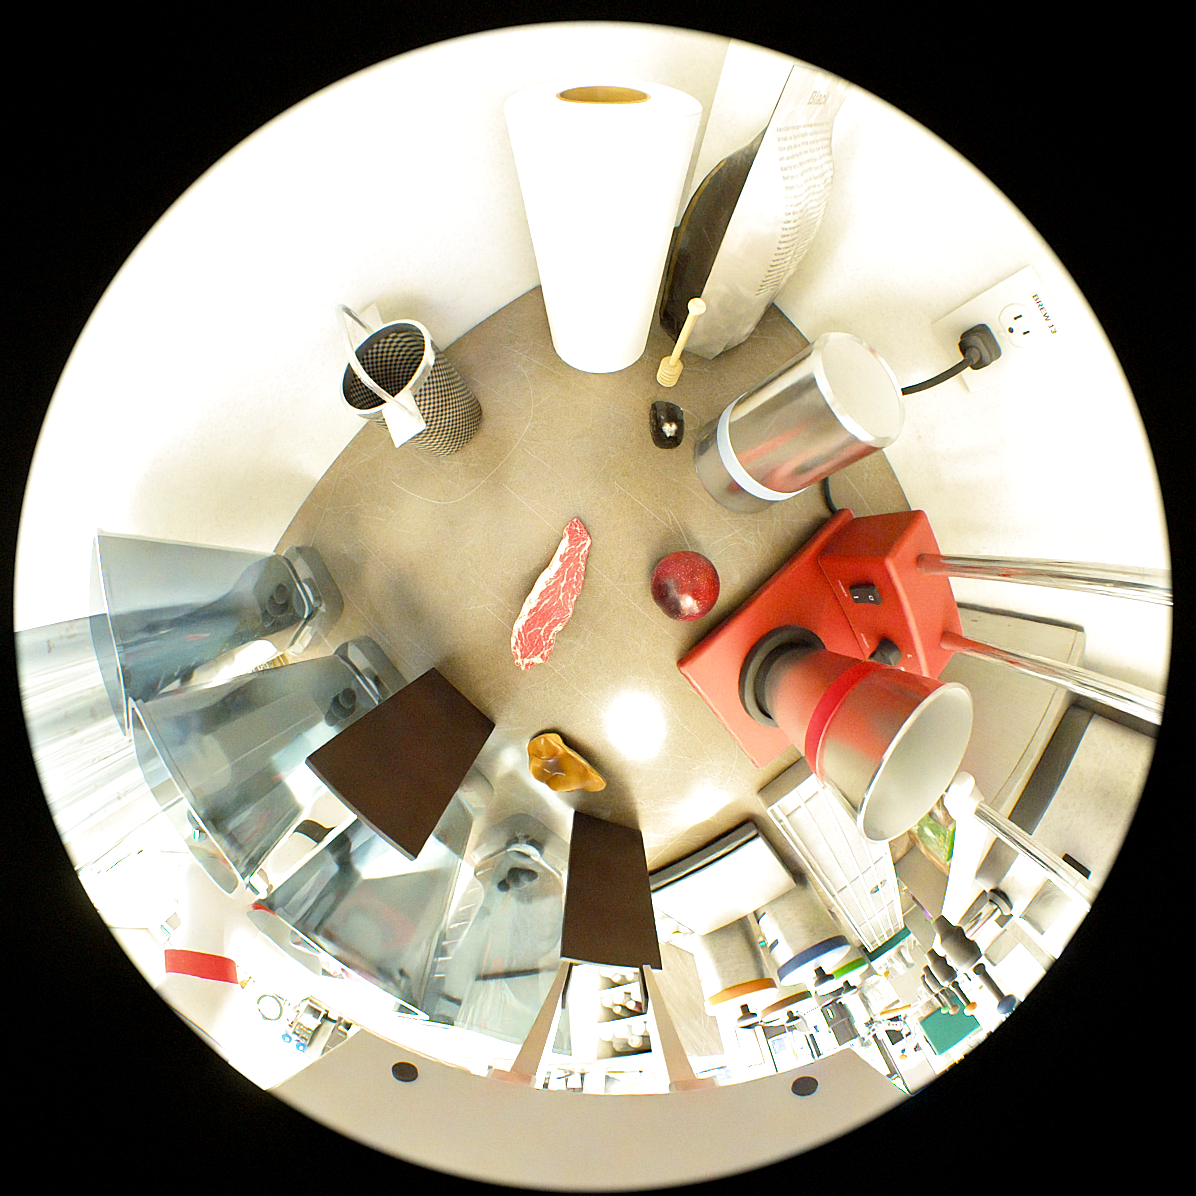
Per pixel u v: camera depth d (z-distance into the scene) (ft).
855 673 0.503
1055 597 0.351
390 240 0.359
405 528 0.921
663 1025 0.173
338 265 0.330
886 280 0.378
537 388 0.859
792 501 0.899
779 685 0.717
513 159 0.289
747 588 0.940
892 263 0.318
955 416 0.488
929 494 0.767
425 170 0.227
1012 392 0.258
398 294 0.526
